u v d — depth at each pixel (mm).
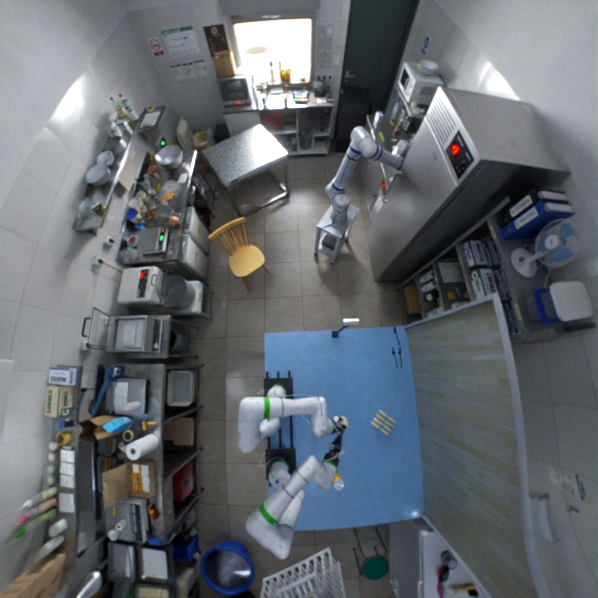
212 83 2625
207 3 1762
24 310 1102
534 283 1151
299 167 3448
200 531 2075
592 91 802
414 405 1676
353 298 2824
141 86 2117
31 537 937
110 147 1728
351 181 3355
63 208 1382
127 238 2099
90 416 1525
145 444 1439
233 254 2532
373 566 1614
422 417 1574
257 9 1826
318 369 1770
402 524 1723
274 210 3214
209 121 3179
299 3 1796
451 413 1230
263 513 962
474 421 1030
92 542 1243
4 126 938
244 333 2718
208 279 2925
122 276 1928
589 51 803
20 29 1002
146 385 1703
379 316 2754
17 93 985
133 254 2068
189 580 1683
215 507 2162
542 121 1042
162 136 2535
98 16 1438
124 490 1378
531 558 594
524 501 653
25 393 1050
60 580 925
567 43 866
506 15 1108
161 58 2204
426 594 1204
